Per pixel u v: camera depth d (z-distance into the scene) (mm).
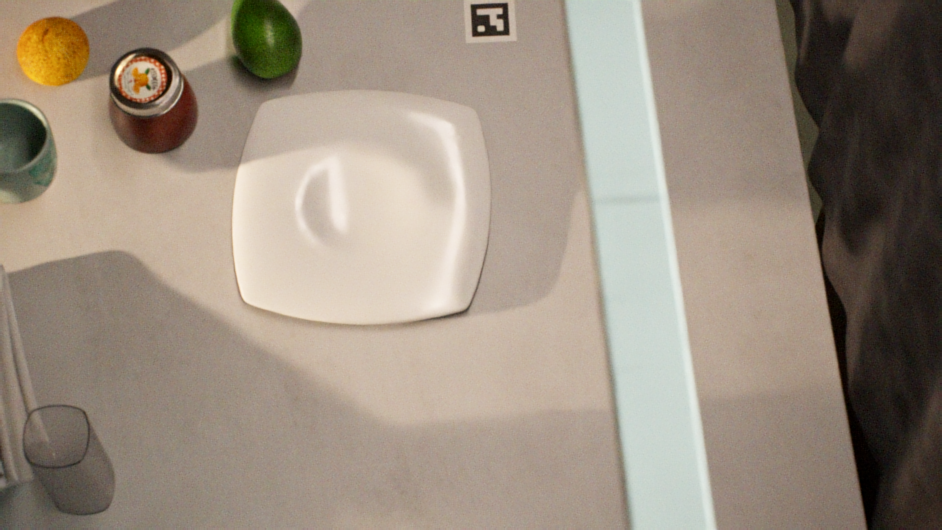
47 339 2020
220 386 2000
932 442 1675
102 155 2098
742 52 2139
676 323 945
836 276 2015
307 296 2016
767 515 1944
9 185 1989
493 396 1993
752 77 2127
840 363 2505
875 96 1778
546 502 1951
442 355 2010
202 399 1994
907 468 1771
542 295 2034
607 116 987
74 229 2066
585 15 1009
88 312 2031
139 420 1987
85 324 2026
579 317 2025
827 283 2543
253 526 1944
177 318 2028
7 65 2140
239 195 2063
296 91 2125
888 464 1910
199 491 1958
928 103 1640
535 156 2094
